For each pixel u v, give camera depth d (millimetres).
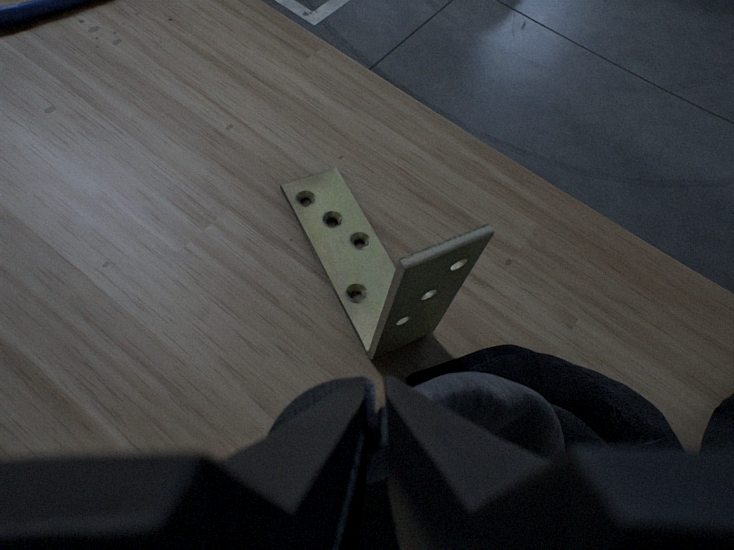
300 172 341
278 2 1808
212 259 304
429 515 62
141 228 309
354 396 87
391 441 86
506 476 54
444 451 61
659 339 308
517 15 1905
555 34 1874
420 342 292
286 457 60
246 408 265
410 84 1685
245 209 323
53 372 265
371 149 356
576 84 1760
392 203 336
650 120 1709
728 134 1707
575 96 1731
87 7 392
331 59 394
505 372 280
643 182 1579
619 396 253
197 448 254
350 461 75
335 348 285
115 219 310
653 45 1891
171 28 392
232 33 396
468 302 307
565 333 304
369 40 1765
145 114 350
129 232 307
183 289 293
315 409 80
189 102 360
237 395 268
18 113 340
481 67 1755
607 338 305
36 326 275
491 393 165
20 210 307
